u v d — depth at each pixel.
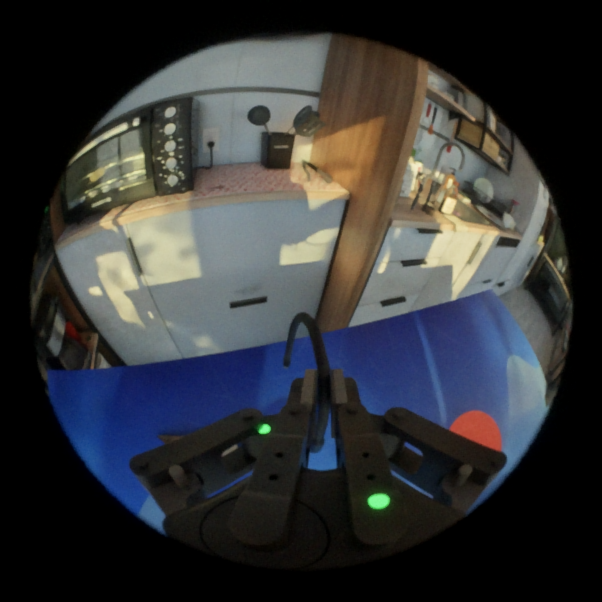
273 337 1.243
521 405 0.363
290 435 0.067
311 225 0.798
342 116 0.637
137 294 0.725
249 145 0.823
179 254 0.690
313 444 0.141
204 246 0.708
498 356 0.480
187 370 0.377
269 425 0.084
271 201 0.677
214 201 0.596
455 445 0.053
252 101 0.668
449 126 0.926
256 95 0.650
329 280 1.019
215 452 0.064
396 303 0.994
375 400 0.385
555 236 1.813
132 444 0.256
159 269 0.696
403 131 0.432
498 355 0.482
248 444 0.079
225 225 0.682
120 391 0.314
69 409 0.233
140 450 0.254
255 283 0.913
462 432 0.336
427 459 0.057
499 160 0.968
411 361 0.451
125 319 0.779
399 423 0.073
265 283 0.932
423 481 0.057
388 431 0.075
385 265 0.797
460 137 0.946
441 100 0.698
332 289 1.006
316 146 0.870
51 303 0.395
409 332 0.506
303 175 0.799
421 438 0.062
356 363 0.436
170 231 0.618
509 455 0.262
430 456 0.056
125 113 0.438
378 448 0.056
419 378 0.423
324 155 0.828
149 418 0.299
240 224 0.700
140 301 0.753
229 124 0.718
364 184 0.649
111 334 0.799
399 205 0.738
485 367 0.452
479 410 0.369
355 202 0.719
